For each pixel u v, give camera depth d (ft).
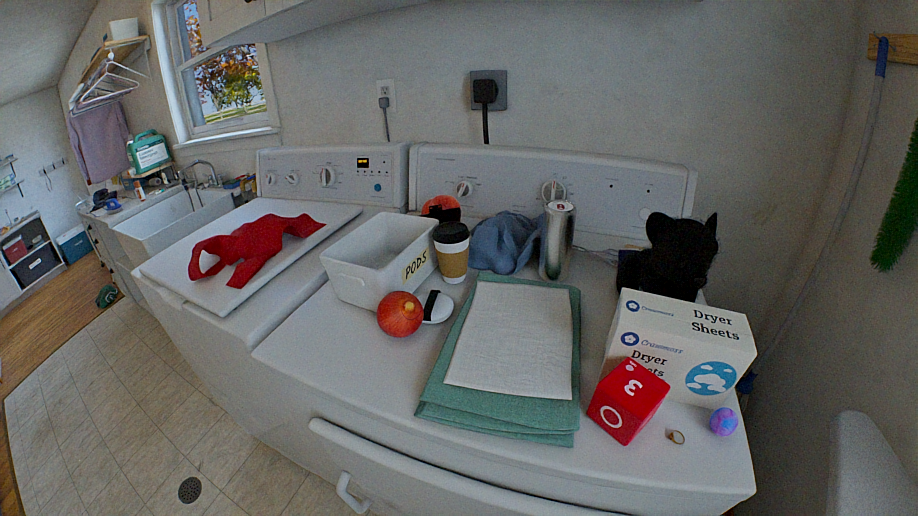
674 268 1.278
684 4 1.905
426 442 1.247
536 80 2.711
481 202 2.749
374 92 3.295
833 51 1.475
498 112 2.992
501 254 2.036
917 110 0.839
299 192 3.481
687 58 2.132
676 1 1.918
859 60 1.337
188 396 4.372
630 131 2.647
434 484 1.276
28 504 1.619
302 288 2.013
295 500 3.188
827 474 1.375
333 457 1.659
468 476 1.319
